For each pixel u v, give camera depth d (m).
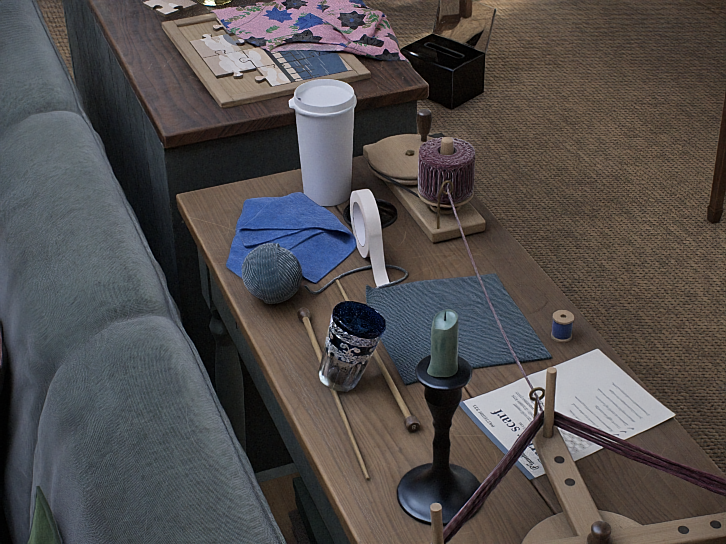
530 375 1.582
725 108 3.074
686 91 3.836
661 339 2.867
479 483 1.428
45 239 1.709
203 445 1.359
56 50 2.185
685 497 1.414
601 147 3.570
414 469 1.446
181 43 2.168
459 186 1.800
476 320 1.674
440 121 3.704
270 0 2.337
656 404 1.538
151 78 2.086
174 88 2.056
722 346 2.844
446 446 1.369
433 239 1.822
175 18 2.277
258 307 1.710
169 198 2.008
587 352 1.623
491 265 1.782
